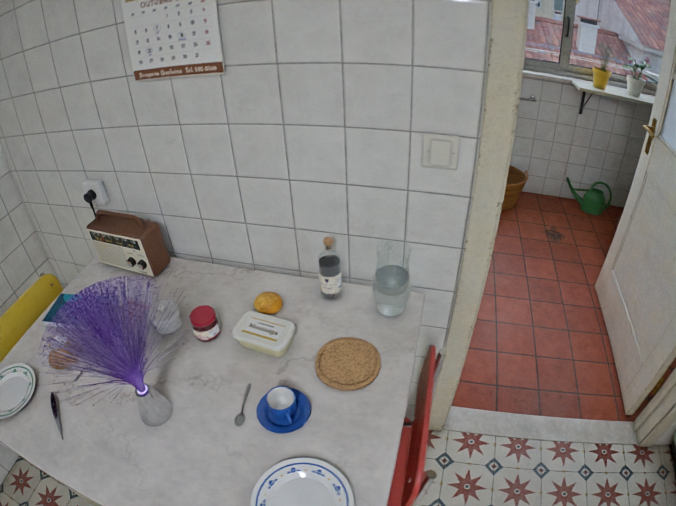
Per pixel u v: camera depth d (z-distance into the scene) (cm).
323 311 109.0
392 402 86.1
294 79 88.9
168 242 132.3
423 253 108.7
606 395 159.5
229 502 68.9
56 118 112.5
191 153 108.3
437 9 71.8
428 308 119.9
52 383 90.1
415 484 68.0
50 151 122.0
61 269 164.0
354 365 93.4
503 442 149.8
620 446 138.2
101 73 98.8
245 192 111.7
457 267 108.4
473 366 181.9
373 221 106.8
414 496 68.5
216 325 100.8
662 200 143.1
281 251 121.3
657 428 126.1
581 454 139.4
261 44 85.3
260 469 74.7
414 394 147.2
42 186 134.2
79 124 111.7
